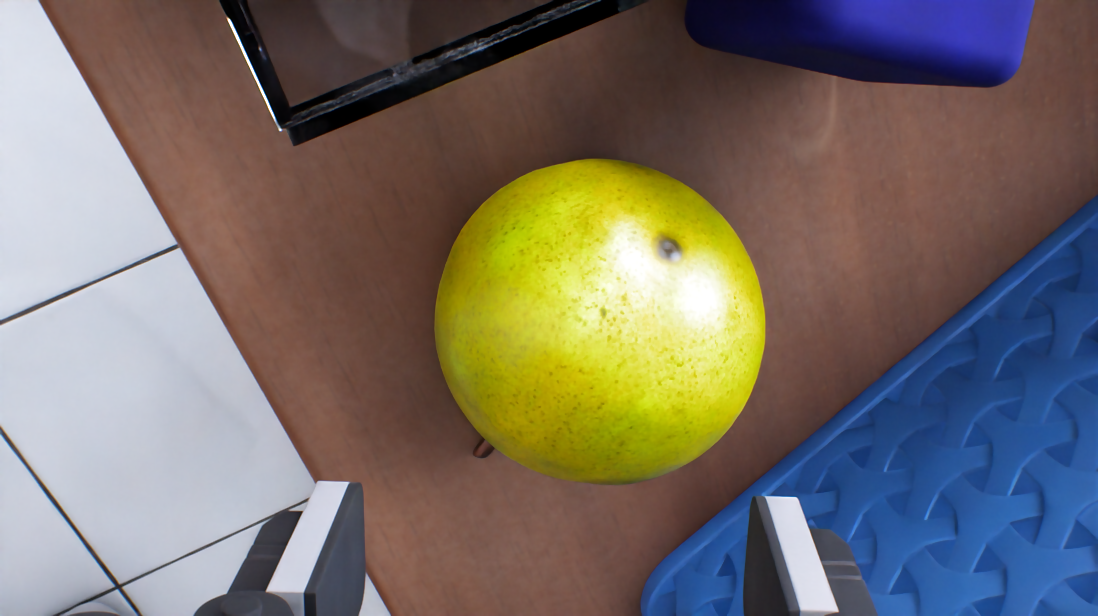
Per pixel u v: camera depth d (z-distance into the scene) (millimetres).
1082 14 310
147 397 1104
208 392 1121
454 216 283
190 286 1065
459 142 274
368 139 267
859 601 174
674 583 355
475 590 341
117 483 1137
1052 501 291
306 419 297
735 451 346
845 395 349
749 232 311
